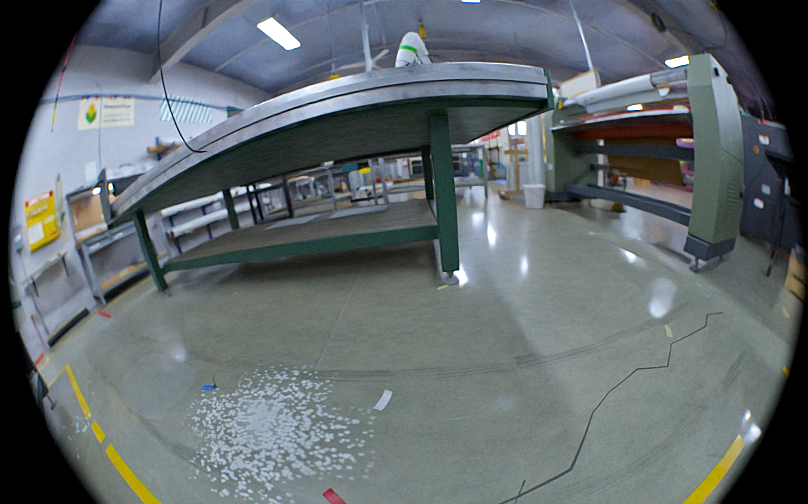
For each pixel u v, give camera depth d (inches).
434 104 27.85
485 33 163.10
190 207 118.53
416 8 126.58
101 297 42.90
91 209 43.50
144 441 9.45
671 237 45.39
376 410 19.94
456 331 30.18
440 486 12.08
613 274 35.41
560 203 104.25
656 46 71.68
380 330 32.42
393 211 63.33
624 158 60.22
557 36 137.42
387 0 111.18
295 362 26.95
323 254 69.21
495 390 20.28
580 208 90.61
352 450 15.72
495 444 14.78
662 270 31.56
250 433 16.17
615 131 54.72
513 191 120.13
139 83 54.60
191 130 119.57
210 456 12.14
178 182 31.65
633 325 22.29
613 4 56.59
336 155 68.93
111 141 49.19
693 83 13.33
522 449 13.63
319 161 76.55
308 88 25.00
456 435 16.40
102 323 31.88
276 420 18.27
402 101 26.69
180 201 61.58
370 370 25.28
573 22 104.81
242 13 74.64
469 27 155.16
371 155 86.02
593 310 27.88
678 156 31.38
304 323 35.55
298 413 19.43
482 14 129.77
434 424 17.84
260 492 10.32
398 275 49.10
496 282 40.92
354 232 45.91
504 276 42.56
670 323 19.26
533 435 14.55
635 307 25.29
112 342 24.86
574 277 37.59
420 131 46.50
